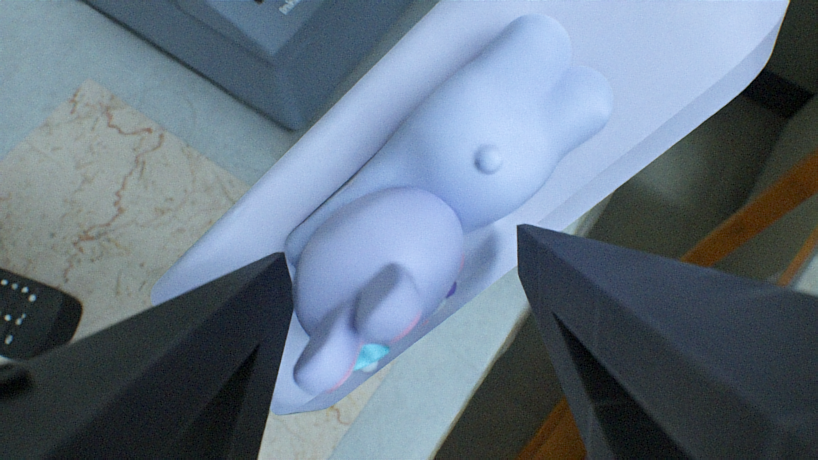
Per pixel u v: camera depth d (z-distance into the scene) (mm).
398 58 100
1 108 470
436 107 85
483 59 87
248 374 85
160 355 62
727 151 1446
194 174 446
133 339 67
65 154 453
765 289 58
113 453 53
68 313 391
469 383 389
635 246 1357
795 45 1321
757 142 1454
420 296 72
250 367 86
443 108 84
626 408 75
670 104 98
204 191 440
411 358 395
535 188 87
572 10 94
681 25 93
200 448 78
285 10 367
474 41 97
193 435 79
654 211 1389
